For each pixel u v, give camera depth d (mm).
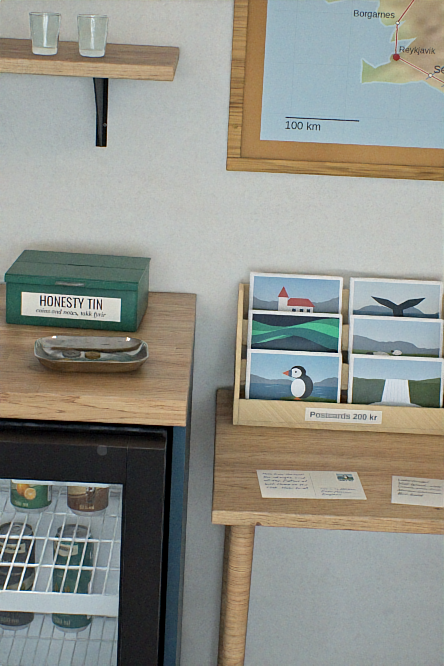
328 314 2636
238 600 2328
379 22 2589
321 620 2898
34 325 2496
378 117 2632
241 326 2612
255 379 2601
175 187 2679
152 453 2173
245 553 2308
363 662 2921
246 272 2719
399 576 2873
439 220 2692
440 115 2630
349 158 2652
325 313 2636
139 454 2174
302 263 2714
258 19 2590
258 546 2859
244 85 2619
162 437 2213
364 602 2888
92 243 2707
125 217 2694
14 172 2674
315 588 2881
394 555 2862
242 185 2678
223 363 2765
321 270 2717
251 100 2626
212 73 2626
